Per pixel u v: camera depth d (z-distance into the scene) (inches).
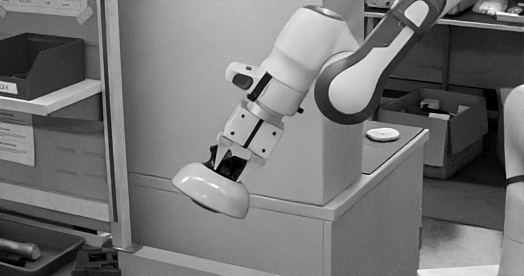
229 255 83.29
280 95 64.01
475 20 171.45
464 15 175.51
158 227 85.95
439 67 226.41
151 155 84.13
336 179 79.47
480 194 175.16
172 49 80.21
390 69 60.44
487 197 173.75
